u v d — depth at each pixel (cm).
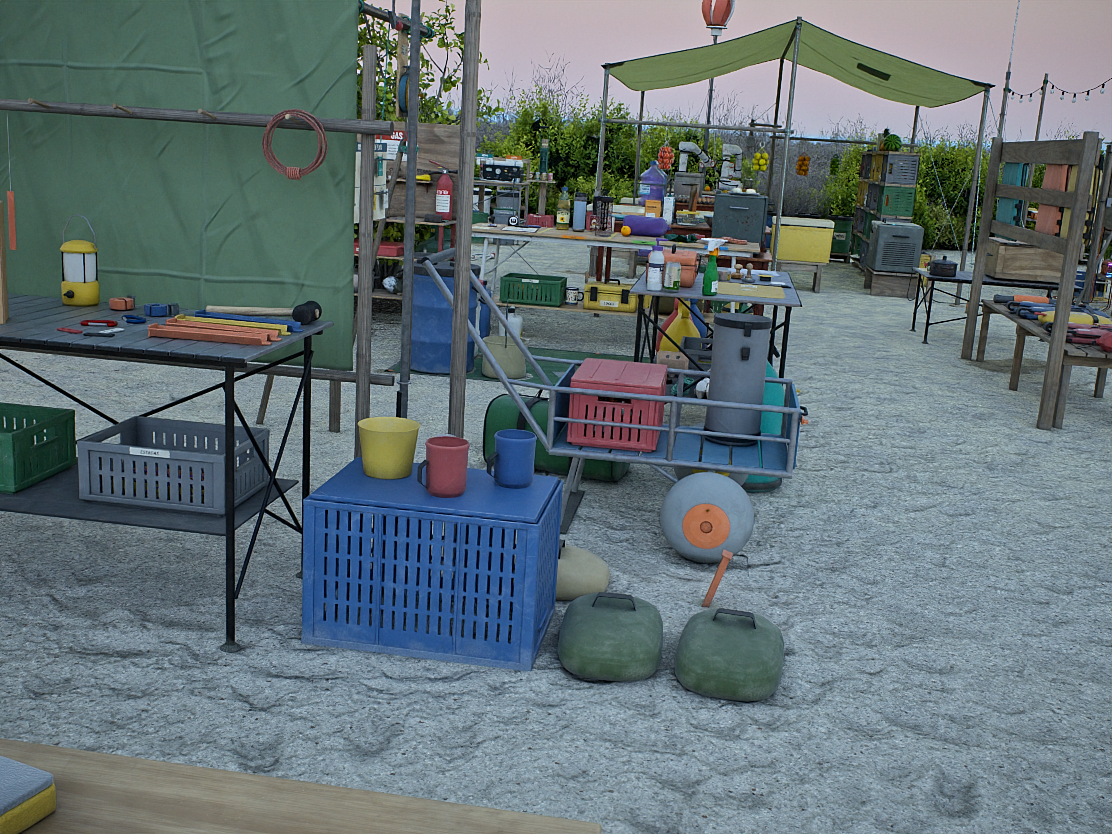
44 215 356.1
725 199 792.7
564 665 289.9
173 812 95.1
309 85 335.0
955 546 406.9
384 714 264.8
